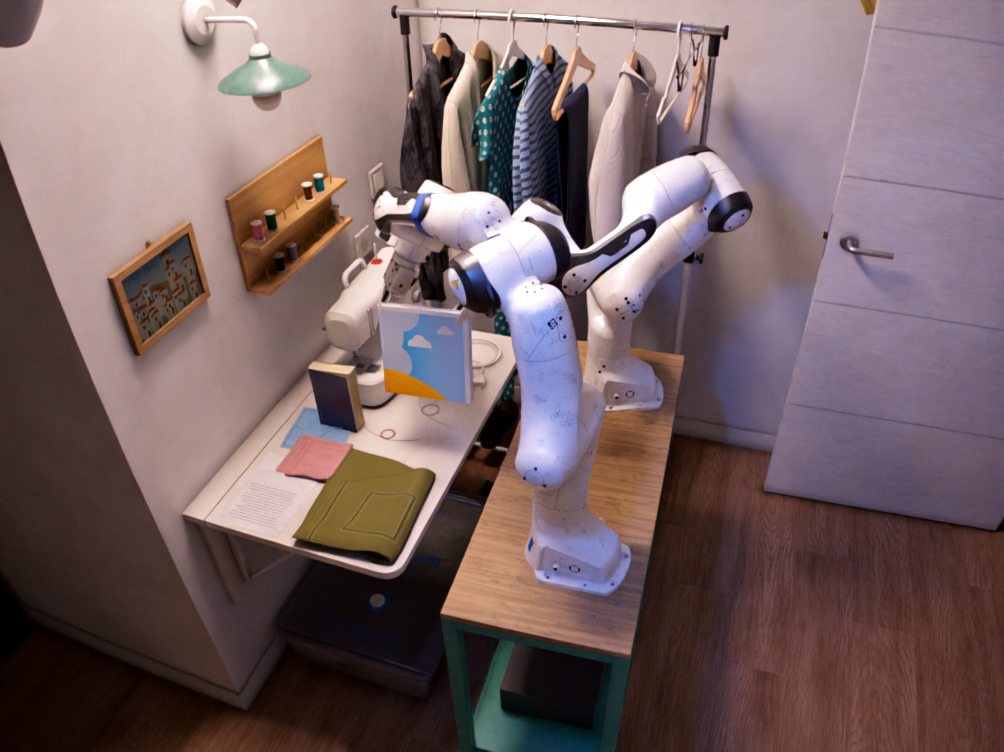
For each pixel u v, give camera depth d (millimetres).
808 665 2185
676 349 2427
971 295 2086
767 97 2167
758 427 2887
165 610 1881
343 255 2202
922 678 2126
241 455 1851
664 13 2118
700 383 2852
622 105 1842
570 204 2138
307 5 1775
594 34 2218
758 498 2732
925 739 1972
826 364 2364
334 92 1978
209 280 1648
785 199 2333
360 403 1906
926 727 2001
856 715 2047
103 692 2123
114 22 1238
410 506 1675
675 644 2261
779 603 2367
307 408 1991
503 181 2132
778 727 2033
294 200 1887
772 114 2192
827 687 2123
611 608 1497
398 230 1575
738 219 1610
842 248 2117
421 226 1430
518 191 2049
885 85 1828
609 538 1543
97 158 1276
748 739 2009
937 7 1681
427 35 2379
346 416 1887
